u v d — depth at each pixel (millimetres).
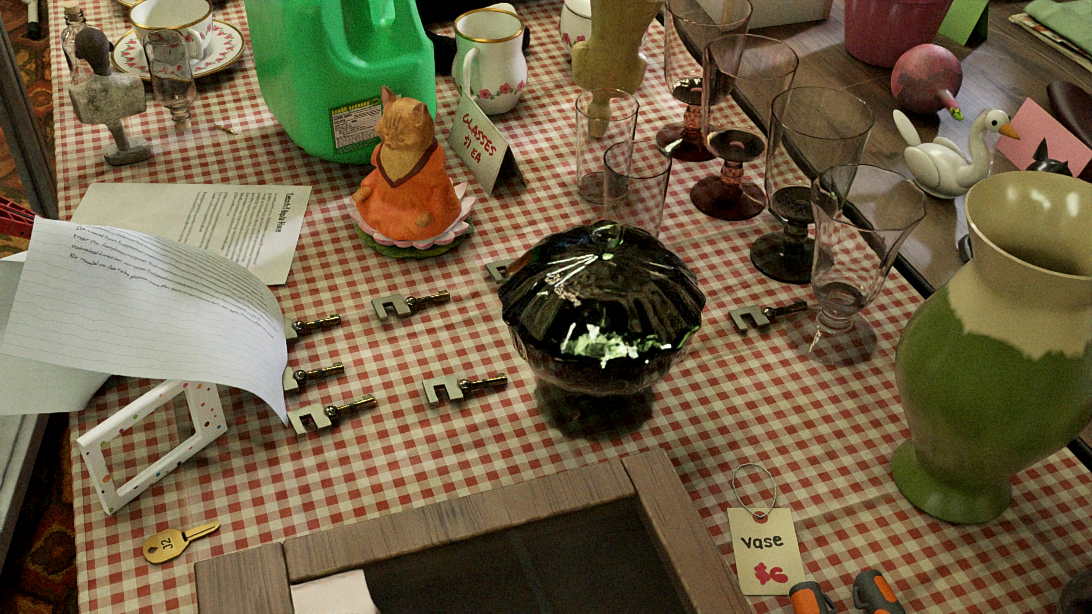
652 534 634
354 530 624
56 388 788
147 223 973
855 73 1209
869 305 908
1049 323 617
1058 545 725
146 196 1004
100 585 687
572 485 653
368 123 989
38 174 1688
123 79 999
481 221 986
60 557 1577
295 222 978
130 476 754
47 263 701
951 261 956
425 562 616
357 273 927
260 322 810
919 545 723
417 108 884
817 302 910
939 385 658
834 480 764
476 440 786
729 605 591
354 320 881
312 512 734
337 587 645
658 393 825
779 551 717
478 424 798
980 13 1244
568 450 780
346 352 853
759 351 863
